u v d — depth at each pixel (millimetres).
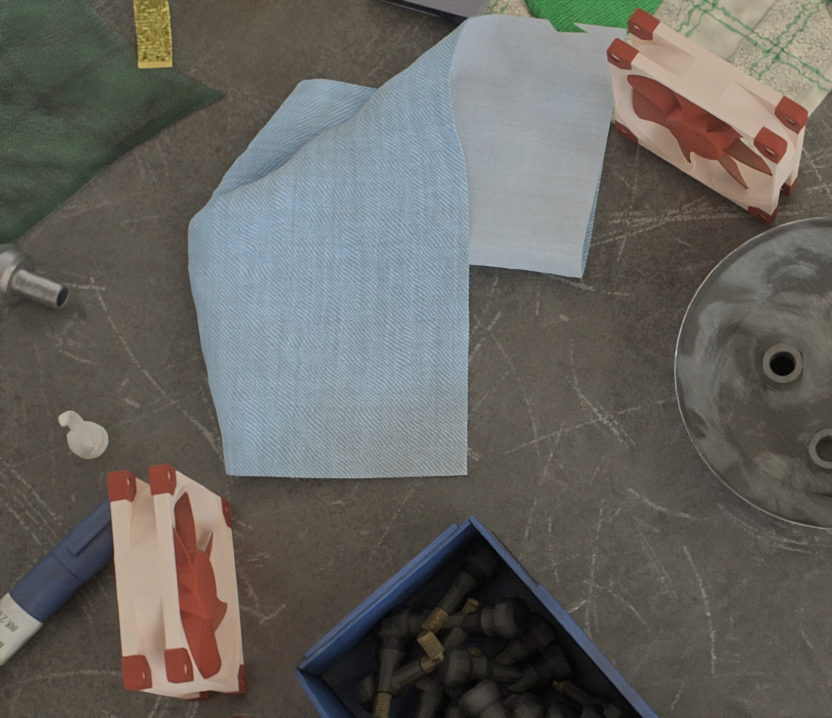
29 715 737
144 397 771
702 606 749
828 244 762
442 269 777
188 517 714
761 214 781
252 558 754
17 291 766
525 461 765
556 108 802
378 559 754
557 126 800
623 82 755
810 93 804
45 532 756
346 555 754
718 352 761
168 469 676
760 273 763
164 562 661
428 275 778
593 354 777
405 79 783
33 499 760
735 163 788
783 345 747
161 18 810
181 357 776
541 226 779
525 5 815
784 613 749
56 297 763
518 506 760
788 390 755
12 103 805
